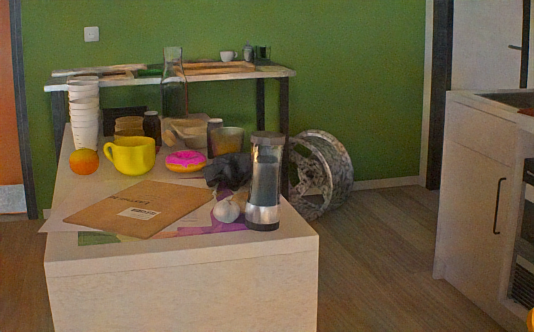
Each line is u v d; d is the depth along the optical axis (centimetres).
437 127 416.8
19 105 358.2
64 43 356.6
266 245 115.9
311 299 121.6
